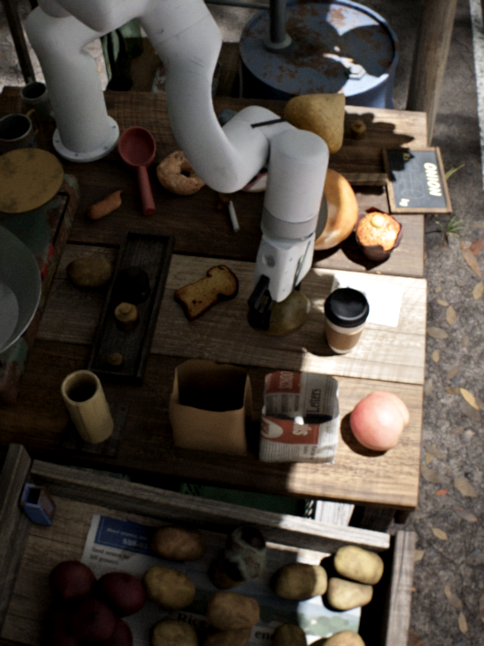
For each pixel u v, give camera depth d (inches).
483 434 77.57
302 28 71.09
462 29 112.59
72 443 47.22
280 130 42.25
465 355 82.90
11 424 48.74
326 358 48.84
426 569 70.71
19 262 46.99
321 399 44.69
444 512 73.60
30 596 43.38
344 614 43.87
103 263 52.84
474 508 73.37
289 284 46.01
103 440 47.09
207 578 44.61
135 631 42.70
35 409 49.15
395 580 41.17
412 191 55.06
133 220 56.80
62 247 54.59
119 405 48.32
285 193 41.81
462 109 103.32
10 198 52.25
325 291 51.61
